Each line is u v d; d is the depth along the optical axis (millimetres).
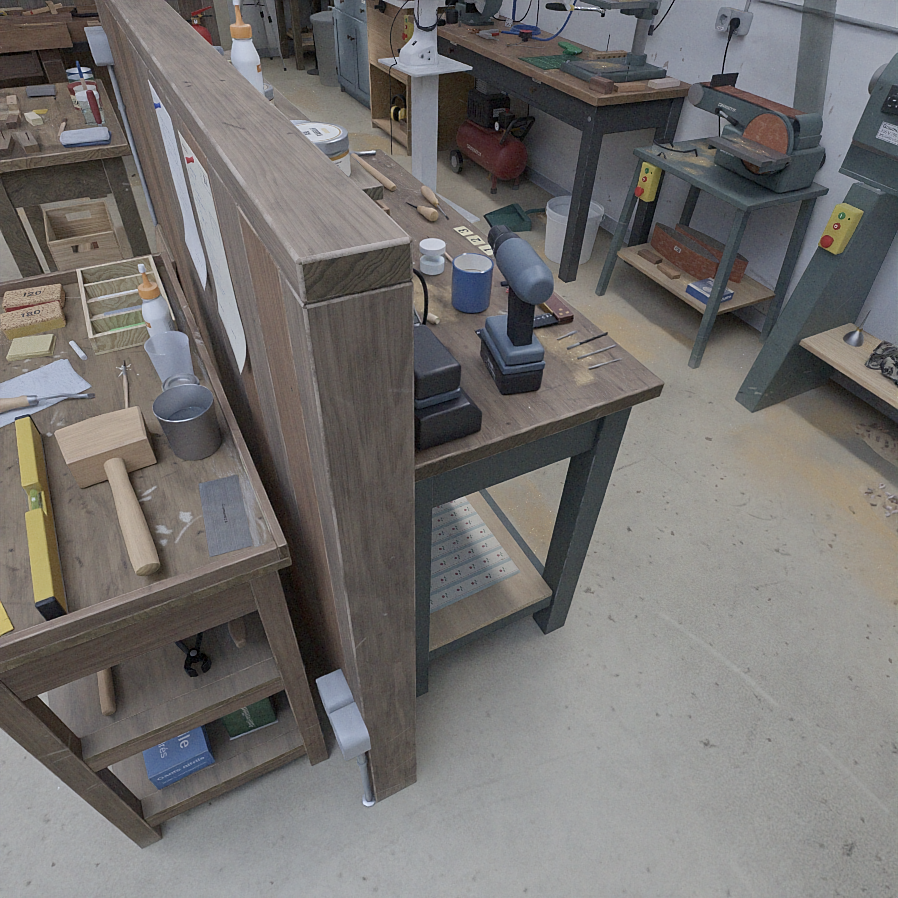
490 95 3682
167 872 1271
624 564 1880
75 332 1261
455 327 1215
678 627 1731
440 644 1457
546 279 910
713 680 1622
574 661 1647
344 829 1343
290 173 603
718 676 1630
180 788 1270
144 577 851
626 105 2612
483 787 1415
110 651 869
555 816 1377
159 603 820
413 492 728
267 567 876
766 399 2398
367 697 1016
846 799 1420
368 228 521
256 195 562
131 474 987
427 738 1490
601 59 2788
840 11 2146
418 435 940
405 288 540
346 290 514
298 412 686
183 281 1889
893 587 1852
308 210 543
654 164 2475
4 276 2956
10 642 742
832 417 2421
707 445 2277
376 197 954
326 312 518
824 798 1420
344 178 598
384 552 778
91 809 1348
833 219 1969
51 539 857
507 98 3684
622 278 3156
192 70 866
